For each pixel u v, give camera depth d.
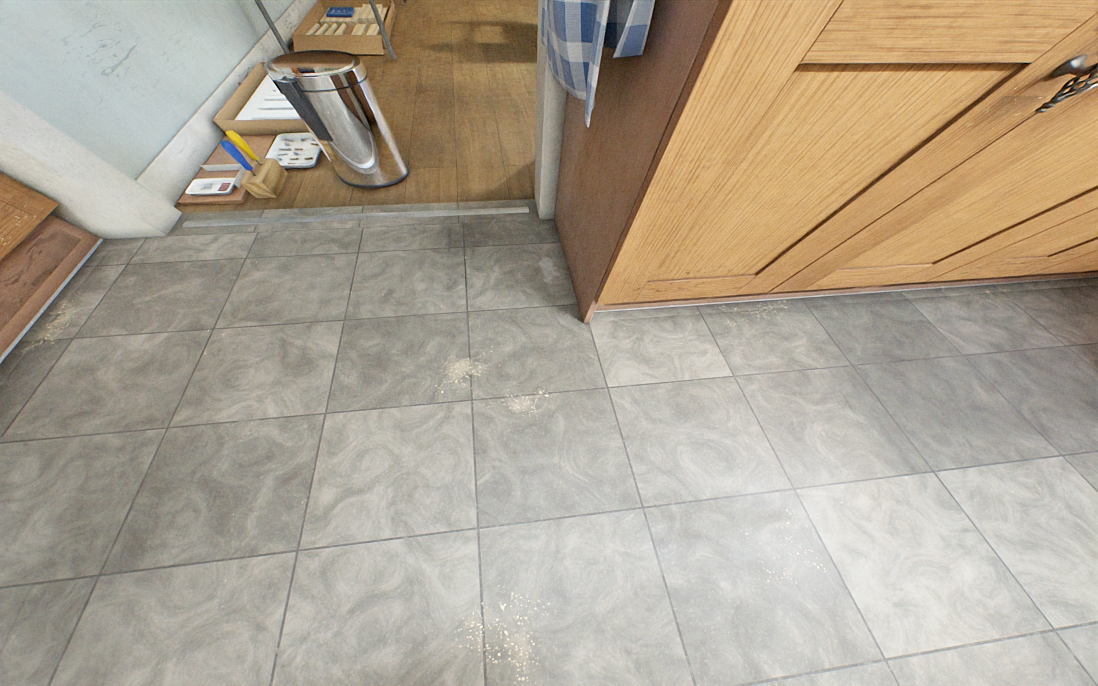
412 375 0.762
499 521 0.606
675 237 0.502
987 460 0.696
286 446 0.667
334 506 0.611
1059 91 0.306
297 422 0.694
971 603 0.561
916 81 0.309
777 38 0.258
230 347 0.788
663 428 0.712
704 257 0.579
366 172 1.088
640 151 0.402
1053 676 0.514
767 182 0.416
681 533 0.605
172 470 0.636
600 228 0.602
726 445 0.696
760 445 0.698
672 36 0.305
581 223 0.735
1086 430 0.740
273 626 0.517
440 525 0.600
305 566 0.560
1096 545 0.615
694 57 0.279
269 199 1.101
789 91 0.305
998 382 0.801
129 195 0.904
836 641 0.528
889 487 0.660
